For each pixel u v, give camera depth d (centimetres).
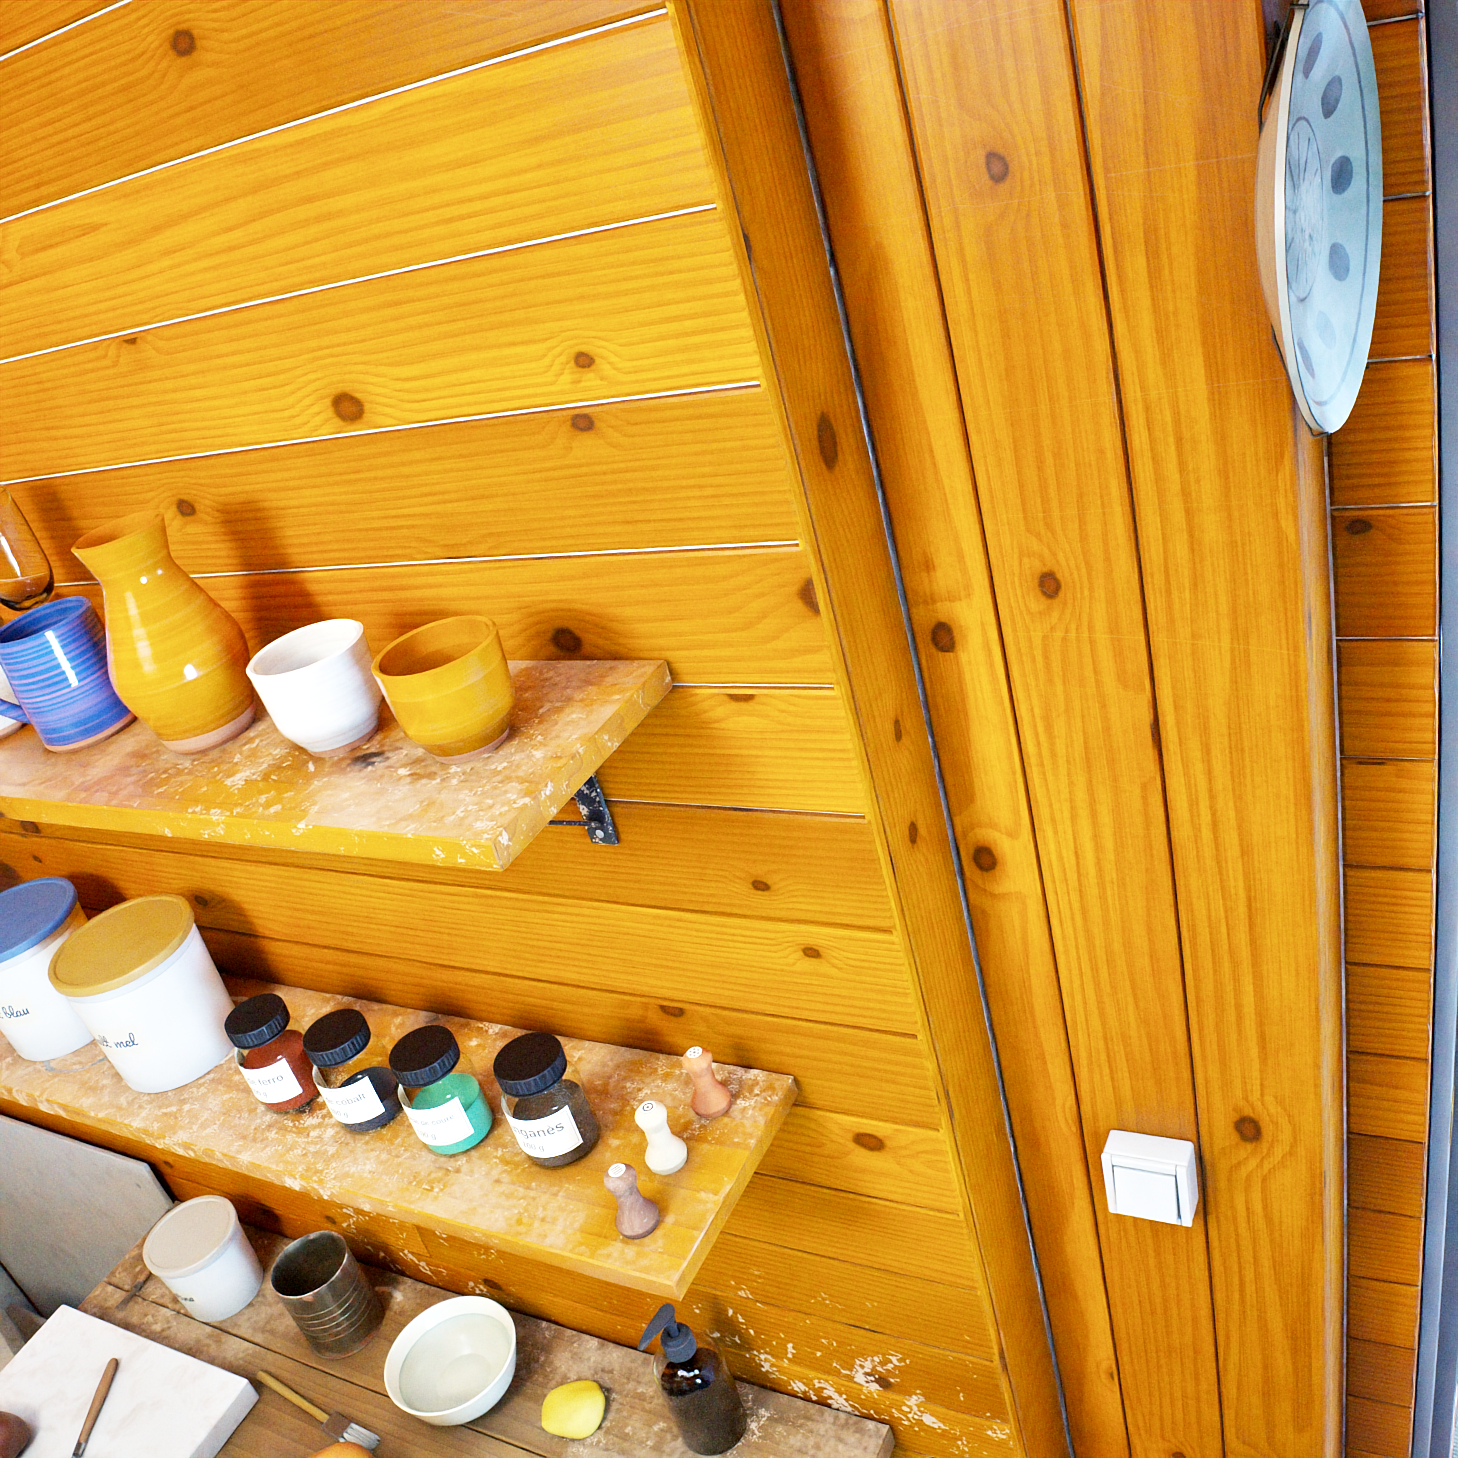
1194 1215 108.3
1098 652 84.7
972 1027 103.6
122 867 134.8
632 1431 131.9
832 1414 128.1
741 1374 134.1
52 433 102.3
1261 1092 98.0
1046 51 67.2
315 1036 107.6
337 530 93.7
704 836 93.7
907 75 70.9
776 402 73.4
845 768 84.6
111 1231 194.4
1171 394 73.9
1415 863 95.7
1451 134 73.2
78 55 81.1
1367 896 99.0
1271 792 84.4
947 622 88.5
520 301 76.6
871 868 88.2
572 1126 99.2
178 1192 177.8
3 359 100.6
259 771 87.5
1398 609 86.5
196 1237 156.3
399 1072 101.2
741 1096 102.6
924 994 95.0
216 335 88.8
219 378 90.8
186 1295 154.9
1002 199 72.3
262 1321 156.2
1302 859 86.0
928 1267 109.6
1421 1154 109.6
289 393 88.6
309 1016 126.1
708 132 66.5
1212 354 71.7
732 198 68.7
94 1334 155.8
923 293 77.2
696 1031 106.1
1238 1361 115.8
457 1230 99.4
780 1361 129.5
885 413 82.4
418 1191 102.6
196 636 88.7
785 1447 126.3
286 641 88.1
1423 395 78.8
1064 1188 113.5
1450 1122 110.9
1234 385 72.0
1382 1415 129.2
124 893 137.7
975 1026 104.2
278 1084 112.5
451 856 74.1
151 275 88.5
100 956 118.8
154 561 87.4
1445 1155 112.2
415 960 119.6
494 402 81.4
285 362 87.3
